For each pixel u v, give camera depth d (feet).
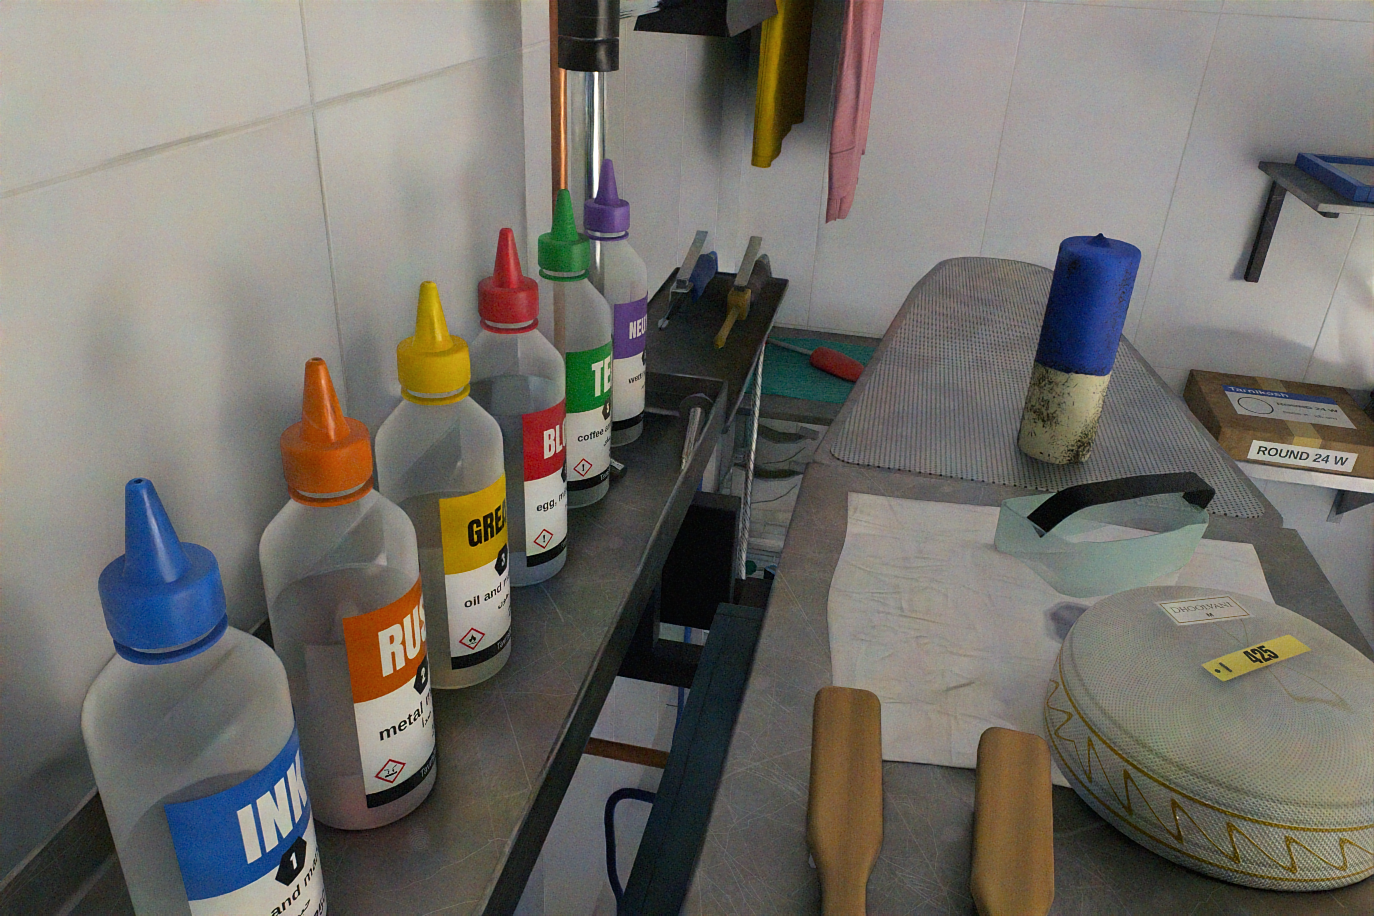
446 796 1.410
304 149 1.689
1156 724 1.548
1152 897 1.495
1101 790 1.607
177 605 0.894
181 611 0.898
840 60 4.347
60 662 1.315
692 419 2.389
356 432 1.175
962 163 6.000
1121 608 1.767
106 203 1.283
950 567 2.246
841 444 2.762
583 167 2.362
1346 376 6.076
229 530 1.632
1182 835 1.522
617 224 2.155
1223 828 1.486
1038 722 1.815
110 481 1.357
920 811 1.621
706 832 1.567
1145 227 5.944
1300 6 5.310
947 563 2.260
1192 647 1.657
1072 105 5.741
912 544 2.323
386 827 1.358
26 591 1.244
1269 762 1.474
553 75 2.474
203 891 0.986
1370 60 5.350
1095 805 1.627
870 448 2.749
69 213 1.228
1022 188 5.992
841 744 1.566
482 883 1.287
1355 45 5.334
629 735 5.254
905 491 2.546
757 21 3.258
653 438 2.411
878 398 3.045
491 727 1.533
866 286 6.445
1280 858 1.479
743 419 6.885
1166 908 1.479
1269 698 1.559
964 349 3.437
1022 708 1.846
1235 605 1.754
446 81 2.166
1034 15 5.584
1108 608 1.779
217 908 1.001
